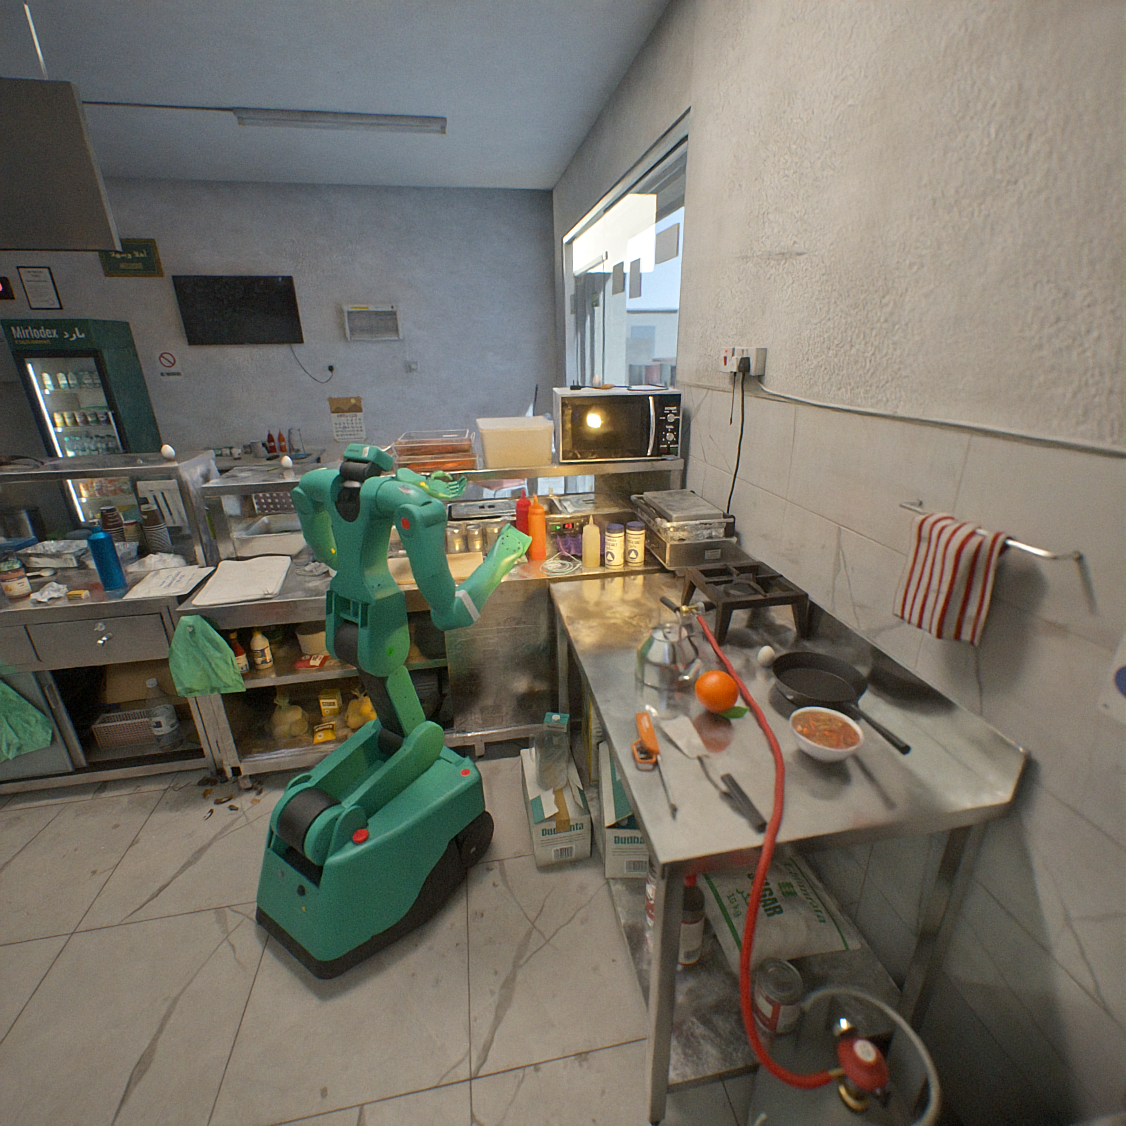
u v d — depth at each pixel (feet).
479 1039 4.688
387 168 14.384
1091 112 2.806
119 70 9.171
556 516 8.170
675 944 3.441
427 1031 4.749
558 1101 4.297
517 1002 4.944
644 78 8.700
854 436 4.674
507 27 8.111
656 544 7.085
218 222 15.496
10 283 15.150
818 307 5.001
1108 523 2.872
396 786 5.628
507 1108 4.264
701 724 4.204
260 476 7.584
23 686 6.730
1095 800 3.043
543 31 8.231
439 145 12.805
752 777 3.686
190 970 5.254
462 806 5.723
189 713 8.151
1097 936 3.092
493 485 16.574
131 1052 4.653
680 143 8.002
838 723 3.892
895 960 4.700
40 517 16.741
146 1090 4.413
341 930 4.958
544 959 5.284
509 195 16.520
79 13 7.622
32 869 6.316
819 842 3.275
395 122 11.128
